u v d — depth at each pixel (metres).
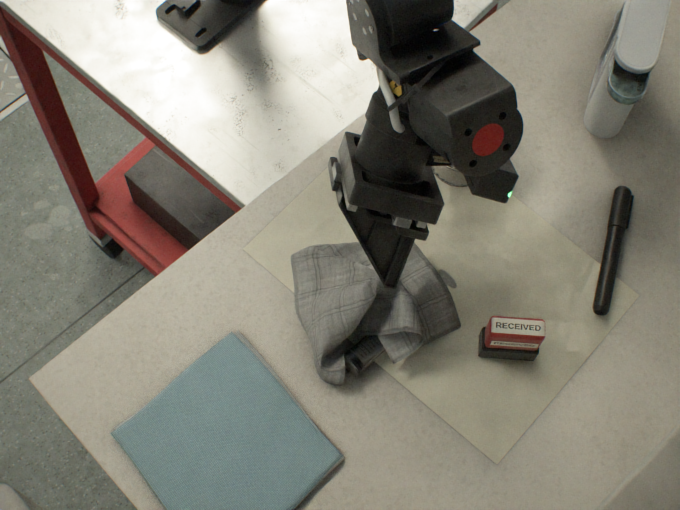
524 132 1.039
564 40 1.083
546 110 1.050
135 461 0.895
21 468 1.781
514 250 0.989
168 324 0.949
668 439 0.457
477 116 0.738
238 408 0.917
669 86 1.067
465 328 0.958
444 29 0.779
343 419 0.923
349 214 0.872
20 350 1.861
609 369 0.949
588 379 0.945
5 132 2.027
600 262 0.989
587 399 0.938
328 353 0.924
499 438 0.921
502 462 0.913
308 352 0.945
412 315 0.903
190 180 1.646
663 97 1.062
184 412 0.914
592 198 1.014
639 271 0.987
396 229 0.838
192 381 0.924
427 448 0.916
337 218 0.995
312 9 1.196
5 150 2.012
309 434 0.910
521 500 0.901
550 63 1.071
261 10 1.193
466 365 0.945
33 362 1.854
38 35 1.178
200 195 1.636
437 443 0.918
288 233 0.987
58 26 1.176
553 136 1.039
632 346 0.958
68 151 1.563
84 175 1.651
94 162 2.009
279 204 0.999
